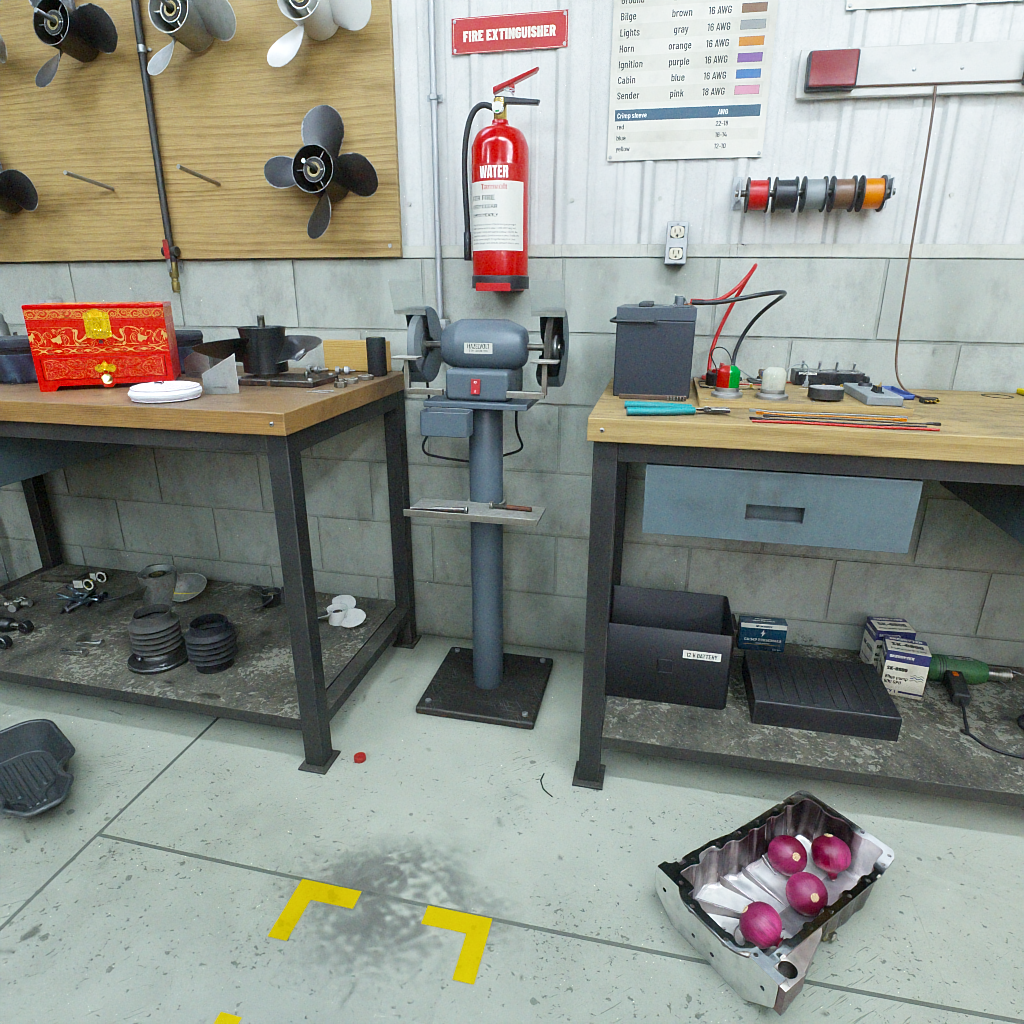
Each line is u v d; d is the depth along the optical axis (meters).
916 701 1.671
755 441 1.229
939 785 1.395
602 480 1.339
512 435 1.969
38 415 1.448
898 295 1.631
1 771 1.600
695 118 1.601
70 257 2.076
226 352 1.641
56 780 1.513
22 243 2.098
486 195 1.610
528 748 1.709
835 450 1.203
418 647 2.184
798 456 1.242
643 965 1.158
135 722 1.798
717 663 1.596
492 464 1.696
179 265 2.023
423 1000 1.099
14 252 2.115
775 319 1.711
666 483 1.318
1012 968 1.146
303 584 1.465
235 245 1.944
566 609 2.118
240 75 1.784
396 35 1.692
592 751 1.558
